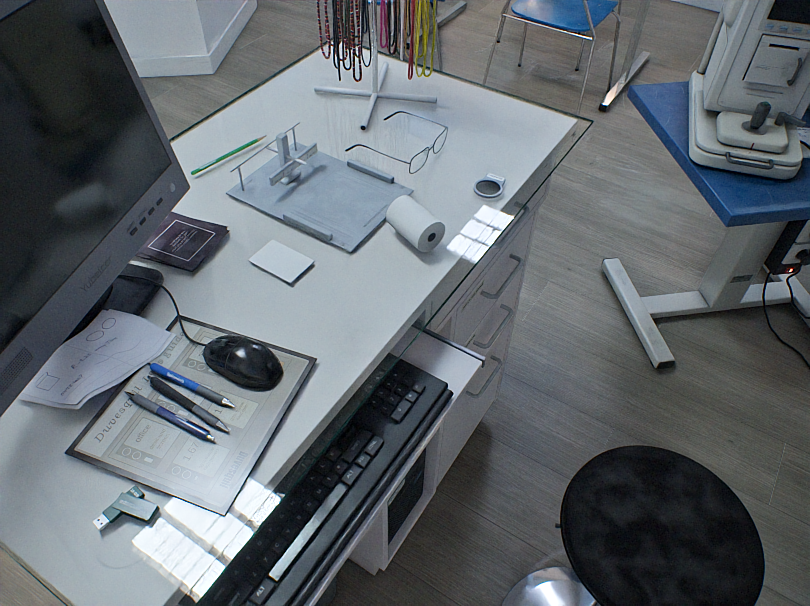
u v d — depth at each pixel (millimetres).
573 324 2221
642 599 942
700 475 1077
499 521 1740
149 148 878
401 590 1615
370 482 844
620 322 2231
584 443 1906
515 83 3331
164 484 726
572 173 2811
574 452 1885
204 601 739
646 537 1005
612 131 3041
